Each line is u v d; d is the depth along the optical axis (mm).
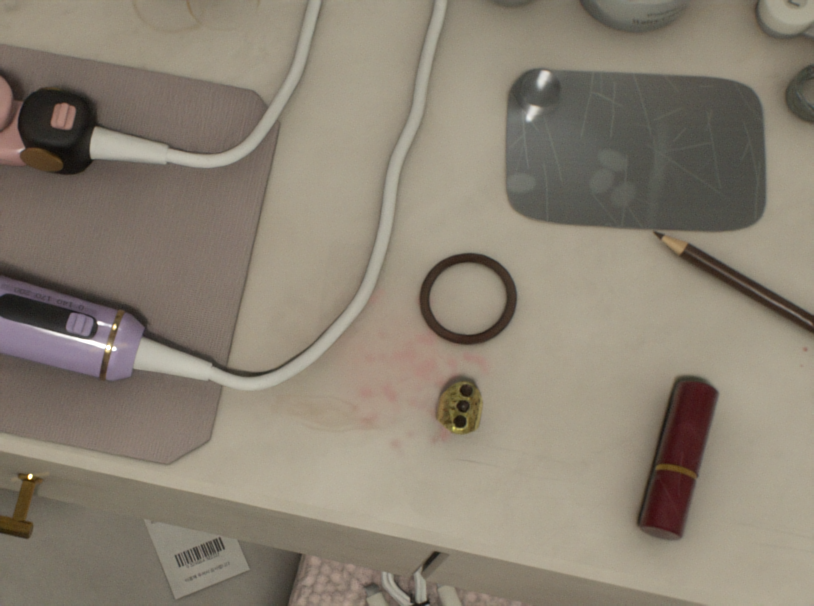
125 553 1347
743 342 628
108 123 659
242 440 617
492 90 666
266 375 609
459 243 643
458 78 668
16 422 617
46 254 640
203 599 1333
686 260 640
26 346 594
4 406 619
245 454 615
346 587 886
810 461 612
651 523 588
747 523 605
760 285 629
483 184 652
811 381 623
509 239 643
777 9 658
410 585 886
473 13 677
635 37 673
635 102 662
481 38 674
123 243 641
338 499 609
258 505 613
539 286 637
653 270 639
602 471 612
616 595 655
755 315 632
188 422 616
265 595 1334
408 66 670
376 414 620
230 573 1338
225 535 744
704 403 600
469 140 658
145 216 645
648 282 637
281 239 644
